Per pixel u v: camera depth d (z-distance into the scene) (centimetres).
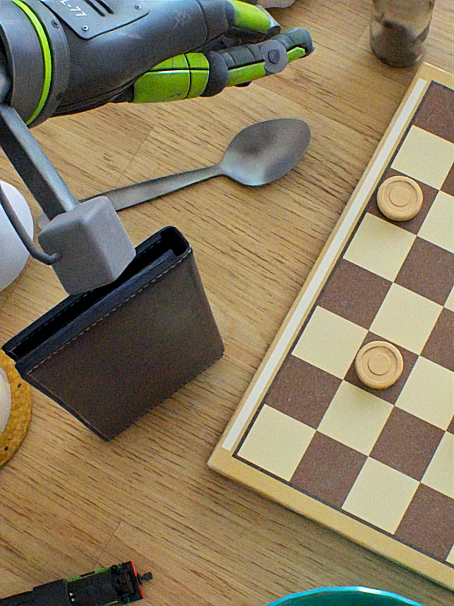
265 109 66.0
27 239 33.5
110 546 58.8
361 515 57.2
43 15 39.1
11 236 59.5
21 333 42.9
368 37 67.0
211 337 56.2
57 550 59.0
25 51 37.4
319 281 61.3
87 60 40.8
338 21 67.5
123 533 59.0
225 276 63.0
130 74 42.4
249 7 47.7
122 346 47.3
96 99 42.2
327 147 64.9
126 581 56.0
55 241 34.0
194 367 58.6
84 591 55.6
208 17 44.3
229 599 57.5
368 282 61.0
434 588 56.7
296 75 66.5
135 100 44.3
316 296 61.0
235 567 58.0
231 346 61.7
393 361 58.9
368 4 67.7
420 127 63.6
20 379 61.5
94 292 43.9
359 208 62.4
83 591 55.6
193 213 64.3
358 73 66.3
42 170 35.9
